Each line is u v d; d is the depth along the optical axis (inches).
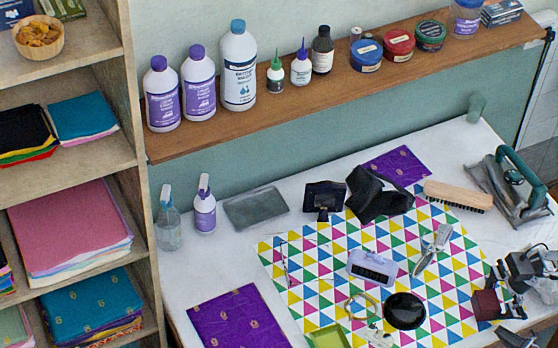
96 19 62.51
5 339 80.59
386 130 105.60
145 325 89.42
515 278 83.94
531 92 108.27
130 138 69.49
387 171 103.31
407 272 94.00
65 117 70.69
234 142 94.07
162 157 78.27
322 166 103.42
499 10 91.01
